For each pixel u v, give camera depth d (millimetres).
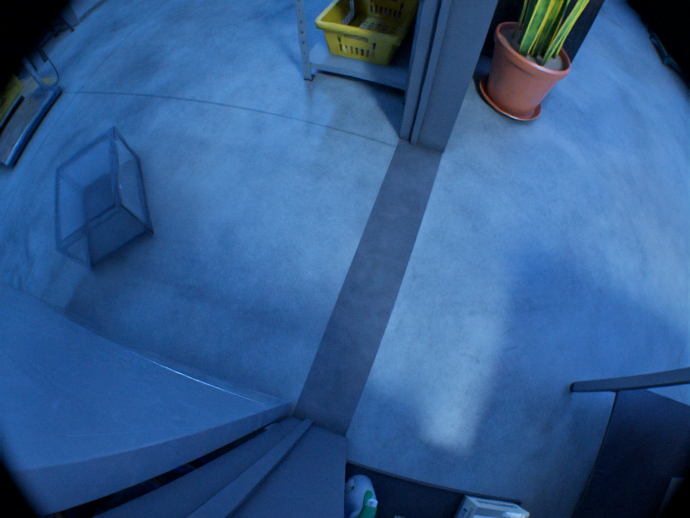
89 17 1627
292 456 513
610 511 598
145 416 287
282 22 1360
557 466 853
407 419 913
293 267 1028
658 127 1261
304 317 989
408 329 980
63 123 1246
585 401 907
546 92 1015
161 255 1040
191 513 191
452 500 653
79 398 234
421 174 1110
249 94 1216
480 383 936
